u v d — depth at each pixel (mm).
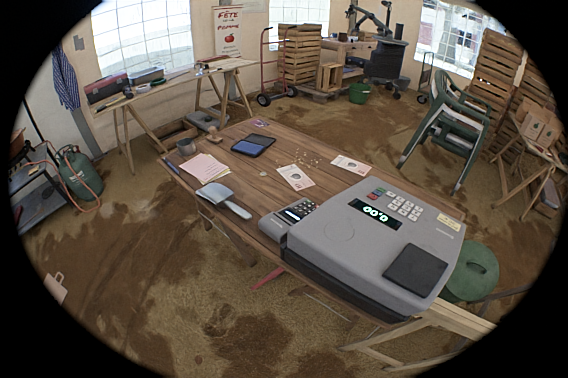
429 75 3074
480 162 2078
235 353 824
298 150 917
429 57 3044
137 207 1566
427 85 3262
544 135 1062
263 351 847
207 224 1362
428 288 319
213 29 2108
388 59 2764
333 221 457
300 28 2397
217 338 891
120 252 1251
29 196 1334
